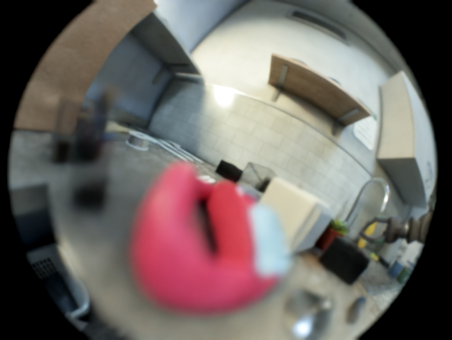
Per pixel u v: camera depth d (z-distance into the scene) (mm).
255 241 86
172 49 388
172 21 331
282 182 193
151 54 430
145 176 177
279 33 471
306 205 141
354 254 98
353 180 443
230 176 468
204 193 189
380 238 82
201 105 639
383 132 313
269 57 523
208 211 169
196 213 159
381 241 76
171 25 354
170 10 249
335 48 356
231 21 544
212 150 636
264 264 69
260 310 53
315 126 500
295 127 524
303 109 510
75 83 76
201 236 120
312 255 162
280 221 167
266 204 204
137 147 282
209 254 100
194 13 361
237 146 603
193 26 460
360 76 335
